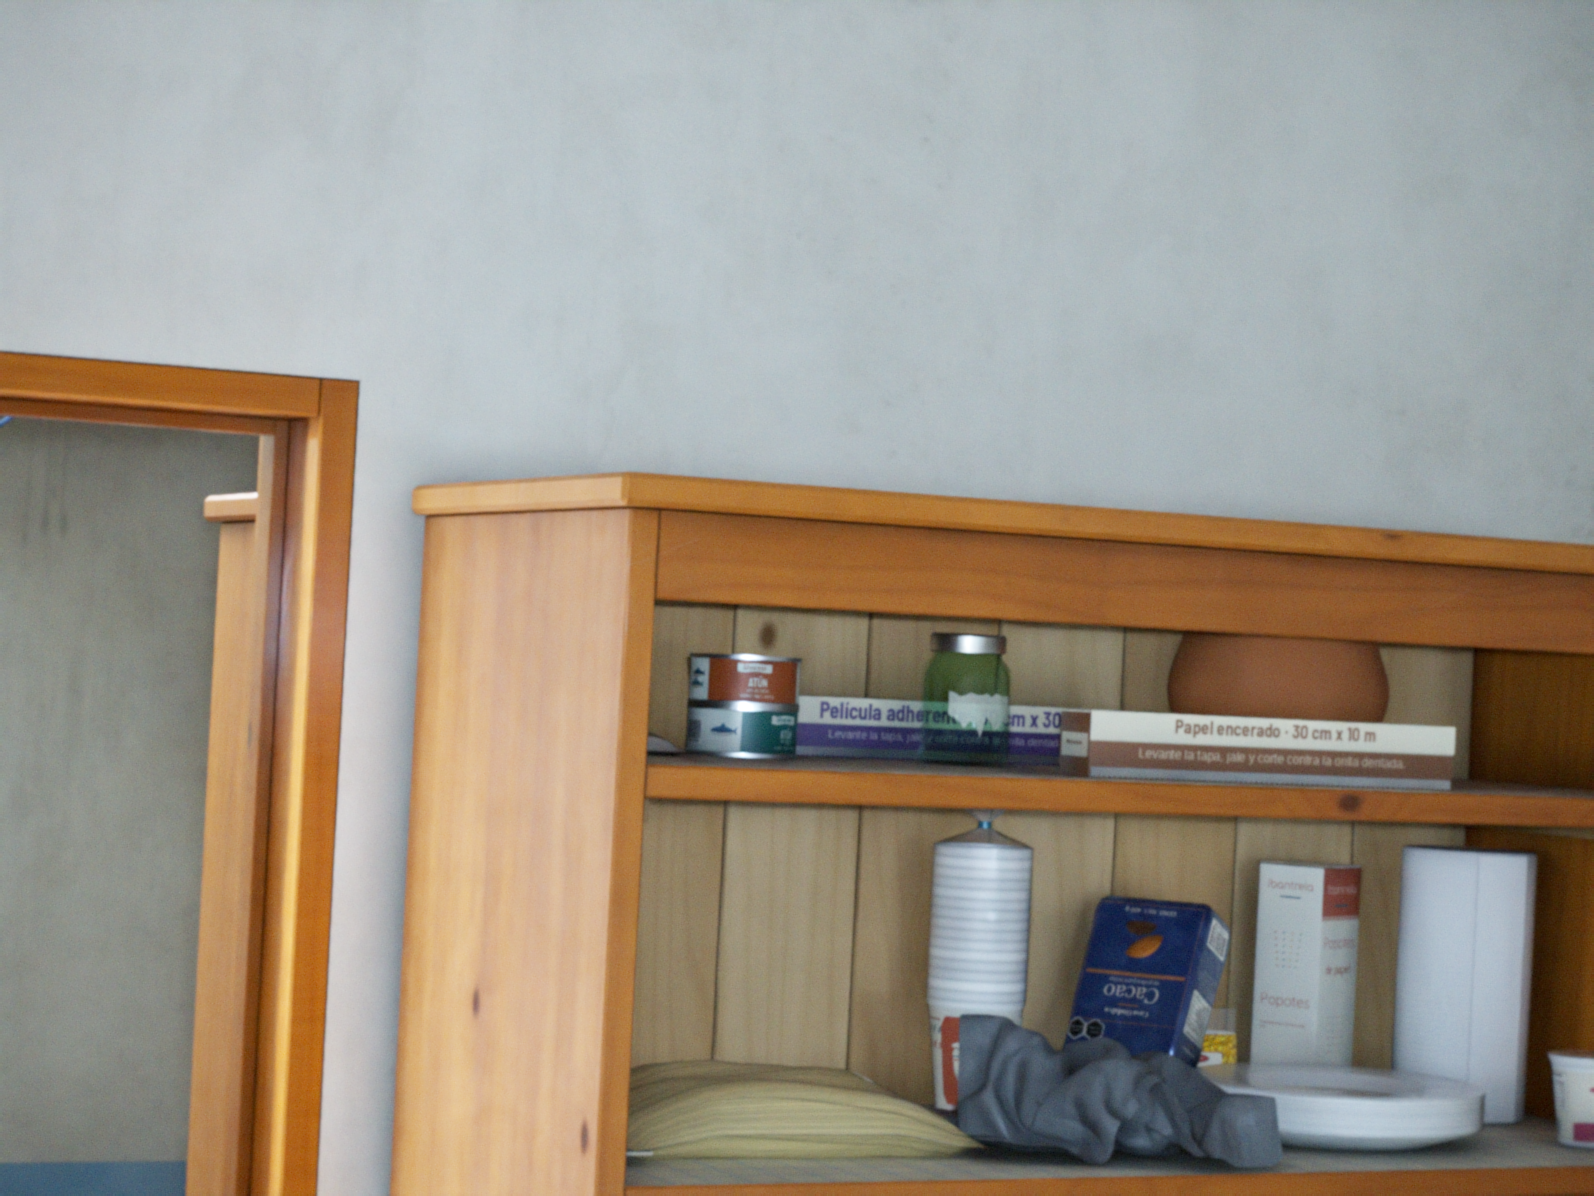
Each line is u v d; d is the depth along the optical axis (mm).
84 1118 5956
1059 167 2965
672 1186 2365
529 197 2760
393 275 2712
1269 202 3056
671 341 2813
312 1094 2688
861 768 2514
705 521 2368
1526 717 3047
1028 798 2479
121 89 2620
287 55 2675
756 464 2846
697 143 2822
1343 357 3090
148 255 2629
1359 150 3096
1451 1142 2798
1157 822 2976
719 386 2832
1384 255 3108
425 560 2695
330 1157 2695
